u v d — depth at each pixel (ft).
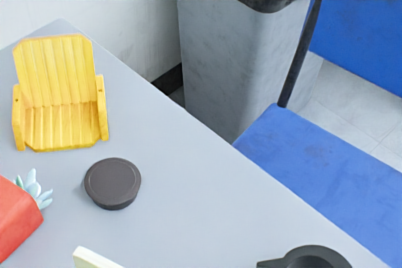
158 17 4.808
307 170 3.200
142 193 1.981
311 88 5.384
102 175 1.938
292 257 1.716
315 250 1.727
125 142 2.128
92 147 2.108
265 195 1.987
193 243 1.858
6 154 2.077
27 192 1.793
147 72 5.158
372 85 5.792
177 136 2.152
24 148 2.084
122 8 4.407
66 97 2.196
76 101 2.214
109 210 1.929
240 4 3.870
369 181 3.158
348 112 5.539
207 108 5.069
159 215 1.925
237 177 2.035
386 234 2.938
